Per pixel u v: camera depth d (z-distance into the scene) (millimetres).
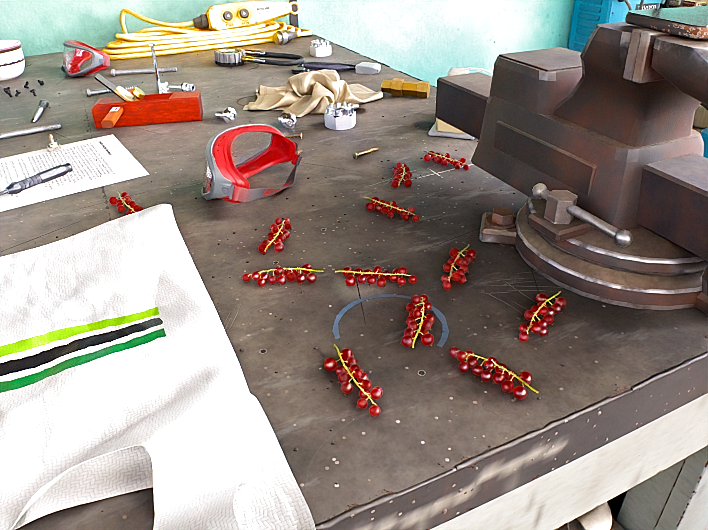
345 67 1271
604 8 2127
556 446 420
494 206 700
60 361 454
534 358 466
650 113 500
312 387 442
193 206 714
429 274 574
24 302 533
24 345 468
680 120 525
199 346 462
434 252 610
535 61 615
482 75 794
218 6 1518
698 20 406
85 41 1606
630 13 436
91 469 375
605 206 535
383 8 1945
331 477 372
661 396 460
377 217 680
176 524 322
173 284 539
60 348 467
